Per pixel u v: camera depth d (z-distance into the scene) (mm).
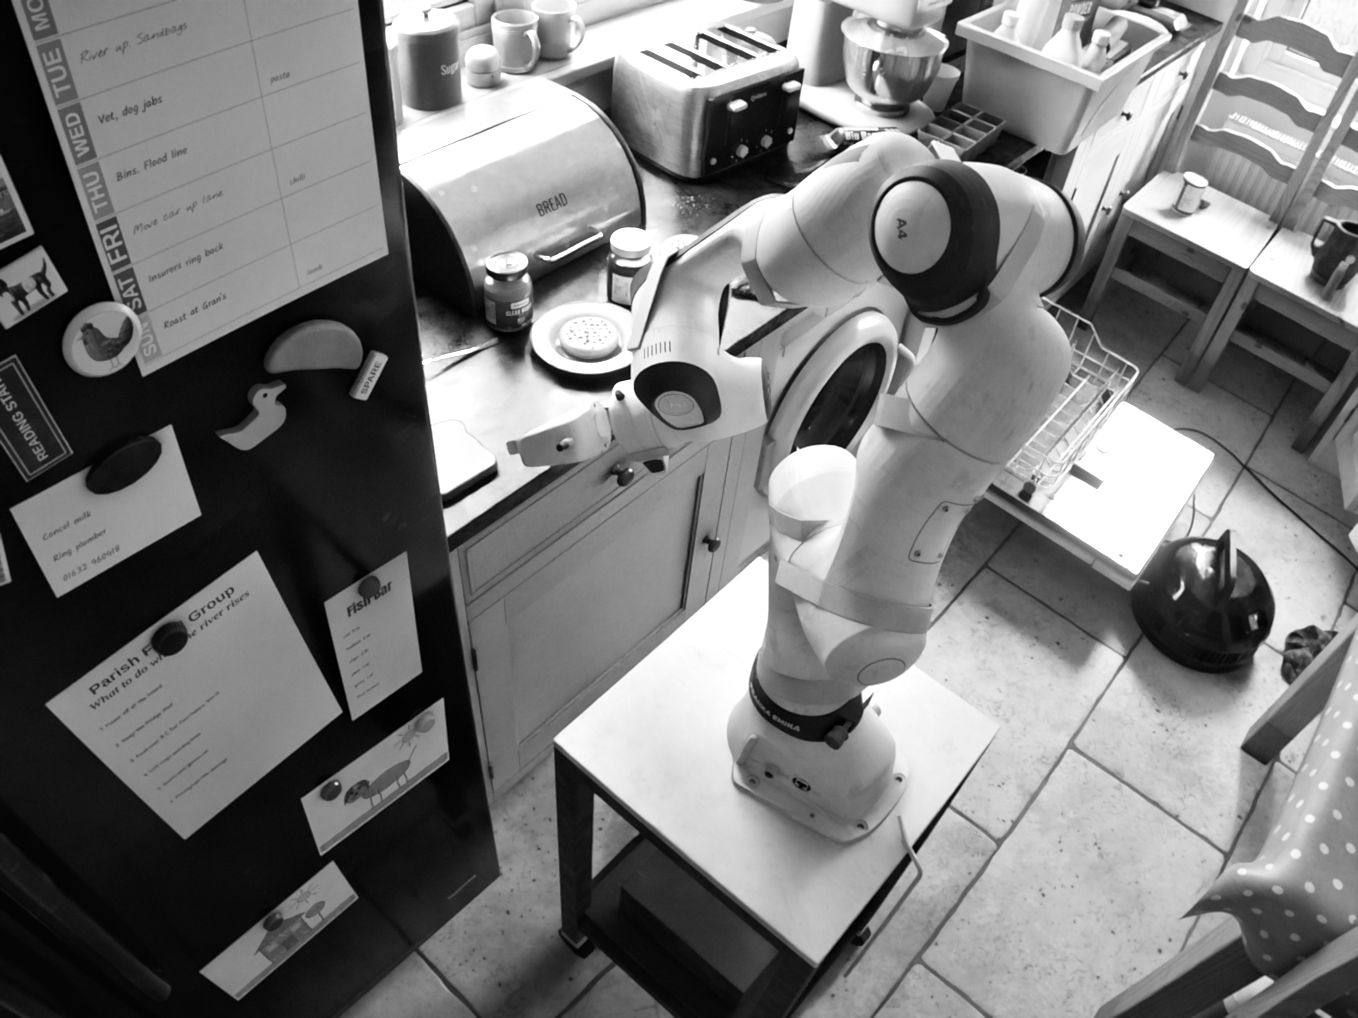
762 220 904
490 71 1672
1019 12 2023
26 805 754
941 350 768
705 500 1759
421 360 853
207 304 652
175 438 690
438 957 1682
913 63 1857
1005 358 727
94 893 878
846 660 838
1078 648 2248
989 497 2374
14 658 674
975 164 727
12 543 626
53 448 613
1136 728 2101
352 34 622
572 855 1353
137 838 887
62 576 672
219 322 668
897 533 821
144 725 817
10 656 670
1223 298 2733
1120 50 2043
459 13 1693
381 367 805
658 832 1080
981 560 2419
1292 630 2317
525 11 1720
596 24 1931
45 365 581
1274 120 2862
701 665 1234
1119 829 1929
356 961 1430
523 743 1741
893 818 1103
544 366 1416
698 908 1470
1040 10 2001
